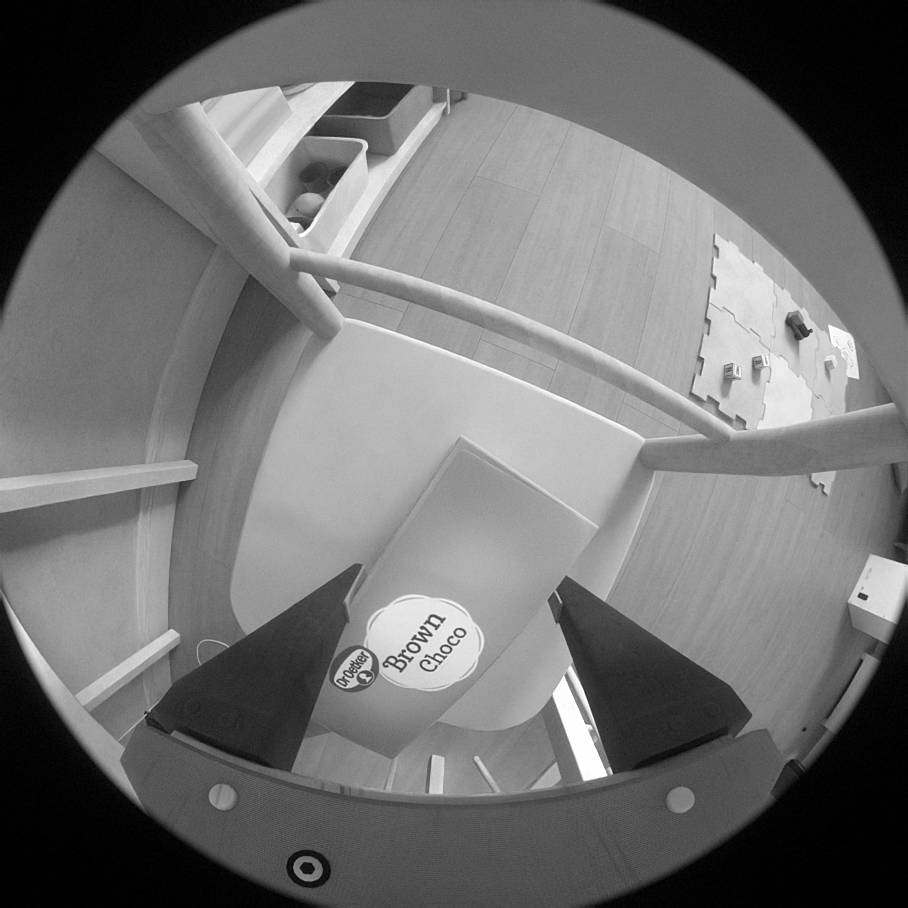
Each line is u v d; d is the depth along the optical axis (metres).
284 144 0.321
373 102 0.632
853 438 0.078
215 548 0.757
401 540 0.108
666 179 0.696
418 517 0.108
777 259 0.699
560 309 0.723
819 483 0.723
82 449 0.402
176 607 0.769
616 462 0.286
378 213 0.714
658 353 0.724
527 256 0.717
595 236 0.712
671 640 0.758
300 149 0.549
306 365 0.285
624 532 0.289
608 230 0.710
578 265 0.717
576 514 0.108
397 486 0.289
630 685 0.064
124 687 0.538
